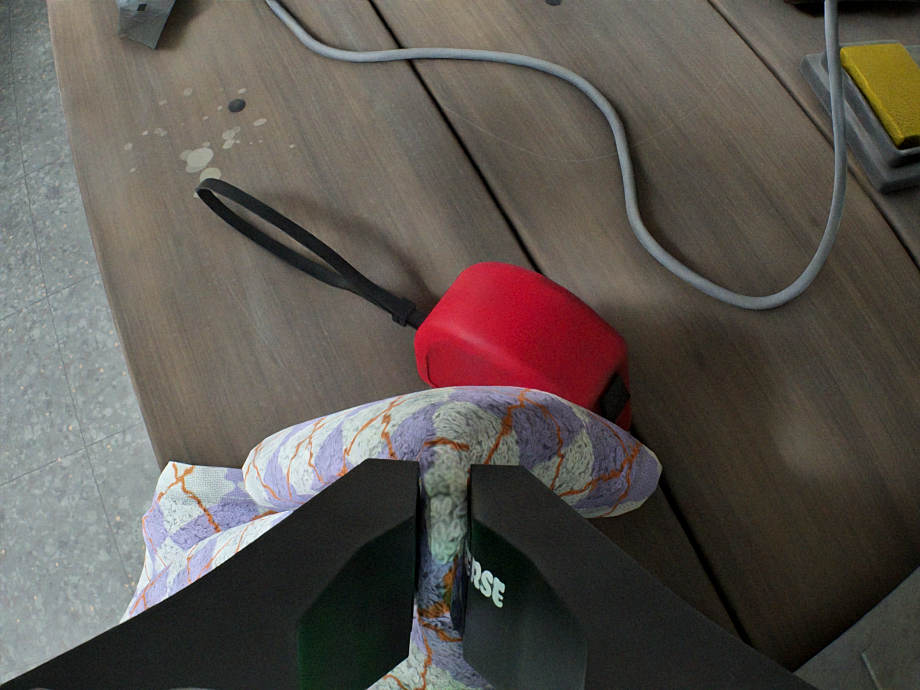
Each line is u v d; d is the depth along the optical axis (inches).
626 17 14.46
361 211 12.58
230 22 14.37
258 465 8.63
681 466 10.96
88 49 14.23
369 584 4.24
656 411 11.28
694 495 10.79
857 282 12.17
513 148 13.11
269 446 8.67
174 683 2.84
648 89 13.70
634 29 14.33
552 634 3.78
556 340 8.94
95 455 47.28
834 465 10.93
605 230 12.48
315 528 4.25
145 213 12.59
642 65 13.94
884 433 11.12
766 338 11.75
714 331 11.79
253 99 13.54
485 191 12.75
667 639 3.35
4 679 41.07
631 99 13.59
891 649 9.17
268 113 13.40
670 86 13.74
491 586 4.42
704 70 13.94
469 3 14.54
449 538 4.83
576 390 8.91
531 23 14.33
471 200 12.66
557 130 13.27
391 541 4.35
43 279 52.32
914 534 10.46
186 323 11.79
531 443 5.89
